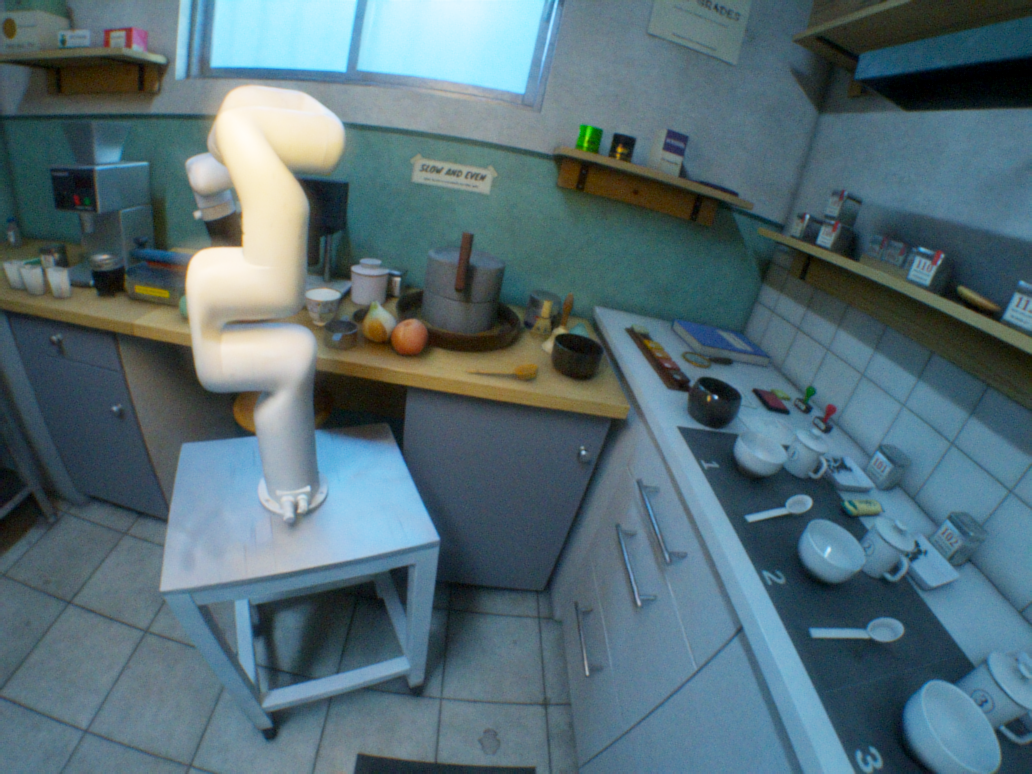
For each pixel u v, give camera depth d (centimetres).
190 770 62.1
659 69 104.5
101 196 82.5
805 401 96.7
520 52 108.2
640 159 117.1
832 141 103.6
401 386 146.5
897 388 77.4
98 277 80.2
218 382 48.1
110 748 58.6
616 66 104.2
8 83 85.3
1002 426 52.0
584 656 83.2
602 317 128.2
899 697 31.1
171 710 71.6
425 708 93.3
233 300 44.7
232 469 66.6
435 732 88.0
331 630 106.8
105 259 83.9
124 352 87.0
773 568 48.2
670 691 55.3
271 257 45.1
